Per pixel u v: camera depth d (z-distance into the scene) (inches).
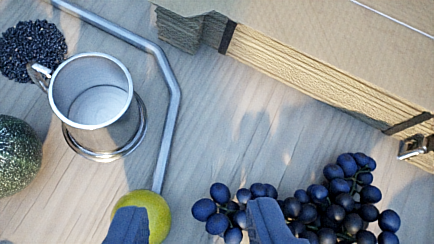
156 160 19.76
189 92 21.53
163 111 21.02
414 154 20.63
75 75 17.80
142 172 19.92
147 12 22.66
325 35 18.72
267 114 21.74
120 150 19.72
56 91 16.50
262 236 4.78
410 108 18.91
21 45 20.89
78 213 18.95
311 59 18.98
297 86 21.95
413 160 21.51
